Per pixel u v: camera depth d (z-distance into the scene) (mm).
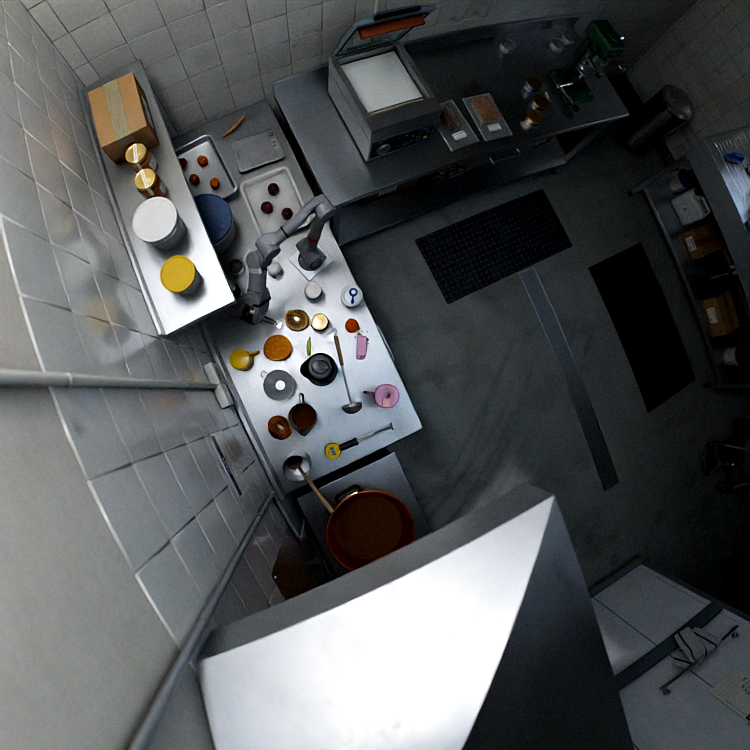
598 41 1515
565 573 590
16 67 668
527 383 2772
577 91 1885
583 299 2816
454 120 1818
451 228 2716
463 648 505
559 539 596
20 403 452
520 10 1713
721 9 1731
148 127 1044
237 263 1745
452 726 445
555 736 516
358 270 2663
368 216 2468
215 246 1627
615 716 611
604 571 2843
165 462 822
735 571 2997
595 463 2824
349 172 1797
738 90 1976
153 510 683
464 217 2731
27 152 654
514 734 474
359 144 1743
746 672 1482
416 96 1592
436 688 480
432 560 596
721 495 2962
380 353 1811
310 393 1783
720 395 2953
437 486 2713
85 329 702
